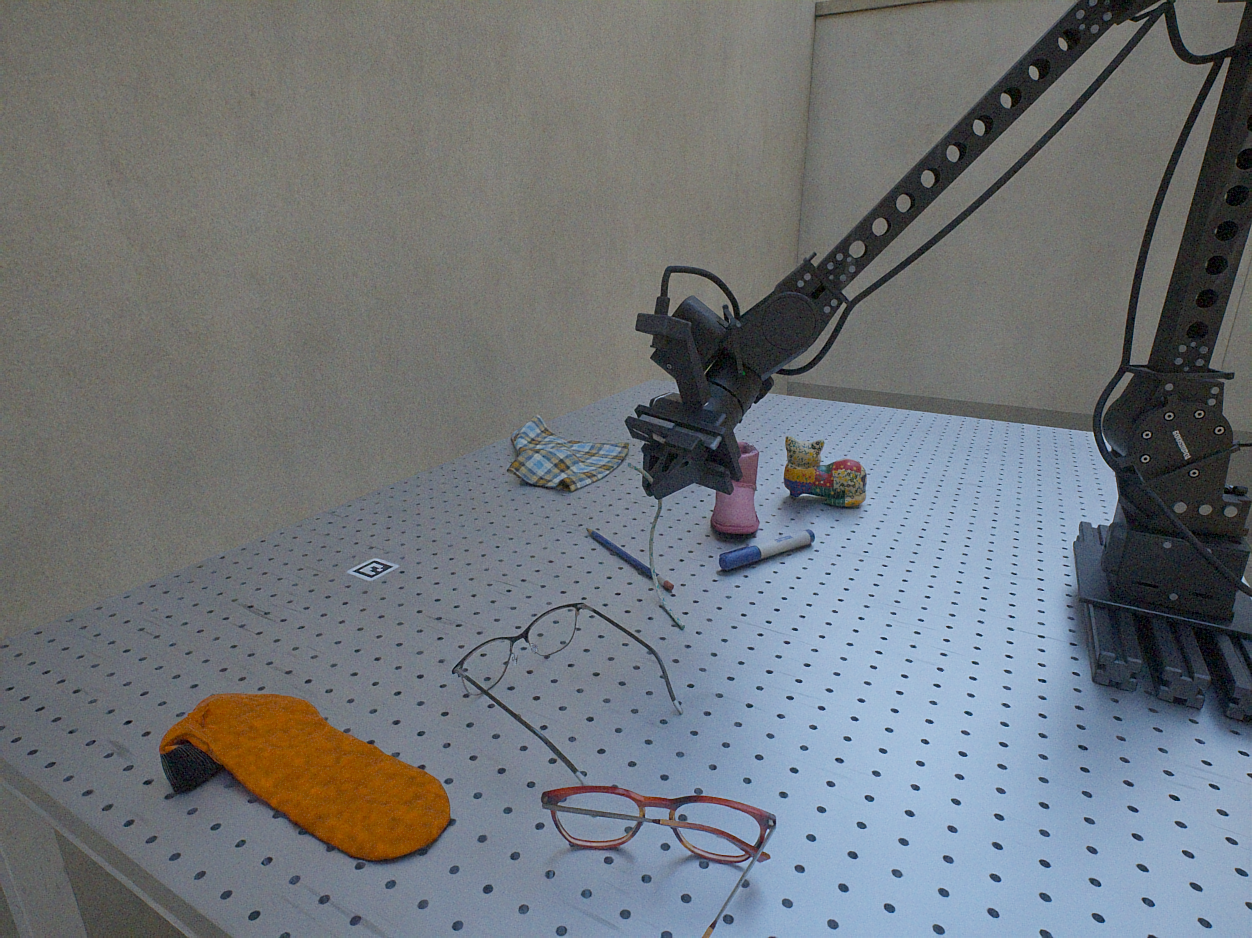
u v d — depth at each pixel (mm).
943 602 708
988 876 410
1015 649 630
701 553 810
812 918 385
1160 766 494
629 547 825
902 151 2948
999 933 377
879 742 516
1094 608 641
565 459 1065
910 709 551
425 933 376
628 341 1948
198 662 606
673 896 397
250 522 1019
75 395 802
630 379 1993
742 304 2716
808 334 639
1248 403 2623
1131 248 2666
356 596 714
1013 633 654
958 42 2753
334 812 445
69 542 819
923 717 542
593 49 1589
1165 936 376
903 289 3091
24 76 719
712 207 2318
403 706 552
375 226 1134
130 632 650
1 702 555
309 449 1089
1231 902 395
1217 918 386
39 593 801
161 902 417
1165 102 2507
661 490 648
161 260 860
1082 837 437
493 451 1169
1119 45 2525
